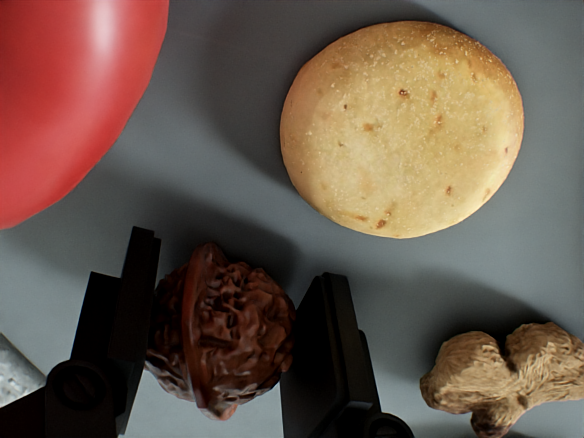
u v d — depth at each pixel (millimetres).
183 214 142
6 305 169
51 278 160
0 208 66
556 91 114
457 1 107
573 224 132
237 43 117
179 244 148
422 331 156
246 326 124
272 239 144
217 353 122
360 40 108
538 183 127
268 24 114
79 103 62
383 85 108
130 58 63
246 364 123
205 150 132
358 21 112
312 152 118
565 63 110
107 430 88
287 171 127
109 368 99
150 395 185
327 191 123
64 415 87
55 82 59
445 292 148
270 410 182
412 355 162
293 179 126
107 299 118
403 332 157
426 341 158
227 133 129
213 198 139
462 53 105
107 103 65
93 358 105
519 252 138
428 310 152
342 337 123
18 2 52
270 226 142
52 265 157
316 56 113
